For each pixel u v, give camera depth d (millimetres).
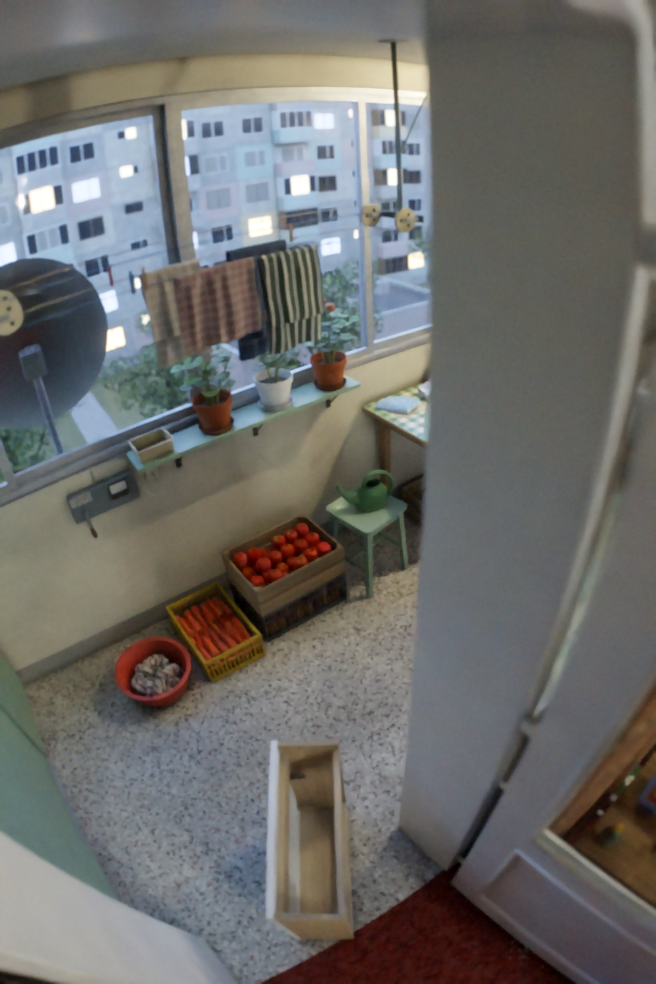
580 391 576
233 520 2775
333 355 2576
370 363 2878
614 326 507
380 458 3164
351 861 1687
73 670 2452
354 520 2703
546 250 534
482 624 895
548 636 768
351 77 2008
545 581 734
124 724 2208
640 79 351
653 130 395
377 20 395
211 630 2597
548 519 690
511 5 307
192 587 2794
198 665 2515
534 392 632
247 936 1402
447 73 510
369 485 2791
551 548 703
